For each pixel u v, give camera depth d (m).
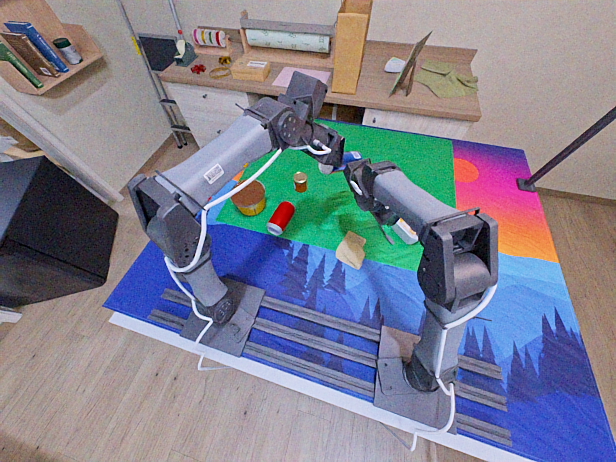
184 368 1.321
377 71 1.303
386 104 1.134
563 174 1.747
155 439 1.160
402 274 0.733
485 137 1.669
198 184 0.303
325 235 0.814
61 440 1.166
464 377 0.586
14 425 1.201
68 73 1.340
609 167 1.616
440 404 0.529
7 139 1.991
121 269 1.654
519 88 1.374
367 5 1.064
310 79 0.391
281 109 0.353
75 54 1.368
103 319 1.474
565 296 0.686
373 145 1.063
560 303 0.676
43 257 1.224
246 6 1.391
